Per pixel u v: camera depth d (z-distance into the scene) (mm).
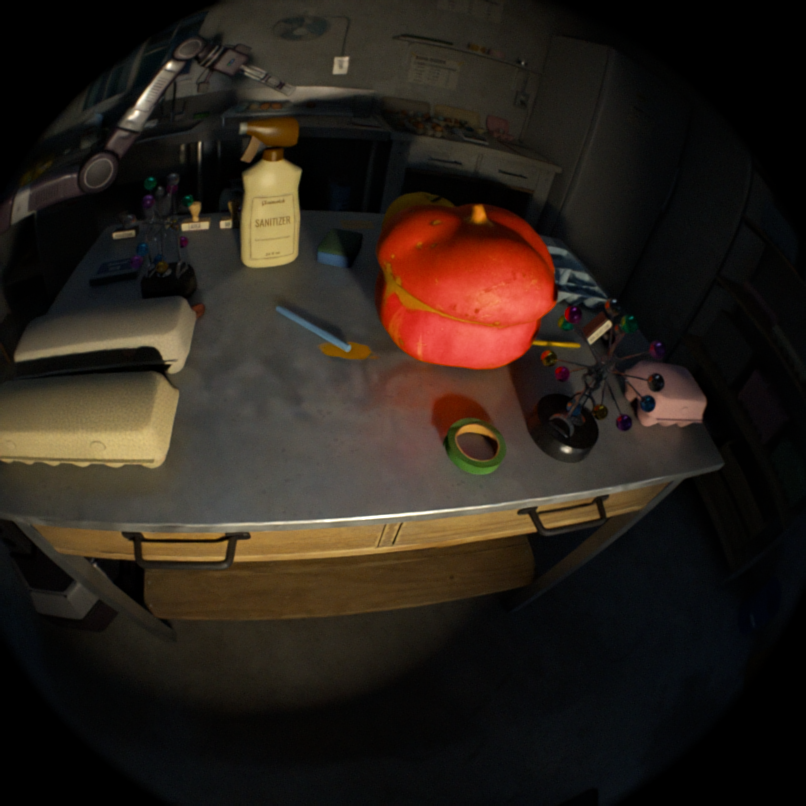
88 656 871
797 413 1196
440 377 577
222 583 987
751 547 1363
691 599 1325
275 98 1804
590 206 1932
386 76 1822
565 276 769
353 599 1027
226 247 727
